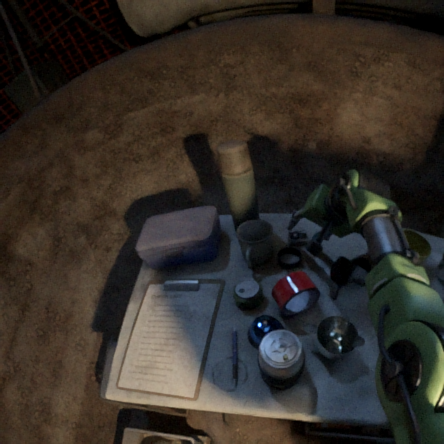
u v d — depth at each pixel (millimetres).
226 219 635
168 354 572
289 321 546
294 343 410
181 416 1331
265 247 529
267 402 522
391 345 204
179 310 590
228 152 359
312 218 391
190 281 586
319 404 505
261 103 520
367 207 238
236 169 402
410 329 182
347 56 235
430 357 161
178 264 618
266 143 712
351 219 275
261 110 554
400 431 198
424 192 723
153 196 984
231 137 704
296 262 546
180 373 558
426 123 398
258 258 561
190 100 518
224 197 977
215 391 543
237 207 513
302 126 601
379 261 235
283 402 517
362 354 508
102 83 339
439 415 161
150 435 1240
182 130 681
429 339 163
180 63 324
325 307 539
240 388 536
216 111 577
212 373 551
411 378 180
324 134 616
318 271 559
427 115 358
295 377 468
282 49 260
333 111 499
